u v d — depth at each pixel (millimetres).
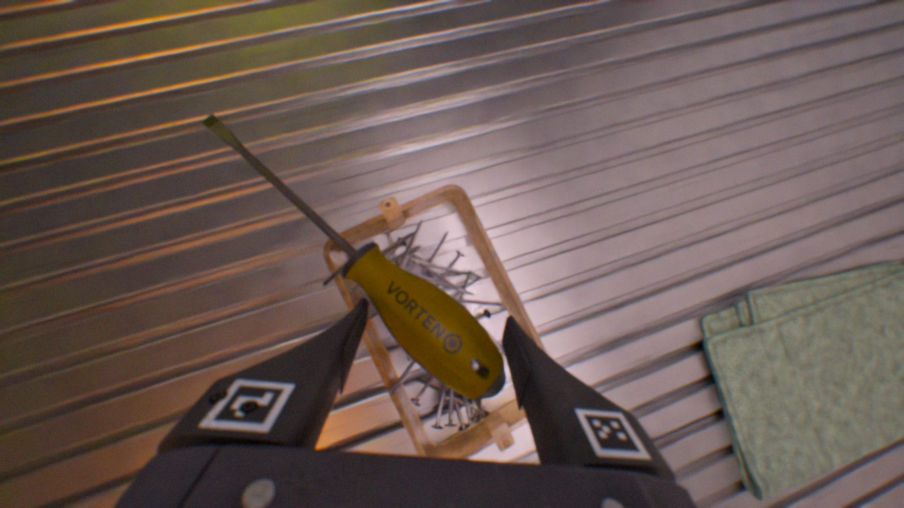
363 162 299
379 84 305
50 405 238
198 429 88
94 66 269
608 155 318
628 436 110
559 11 332
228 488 69
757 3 373
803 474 281
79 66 267
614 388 292
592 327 296
